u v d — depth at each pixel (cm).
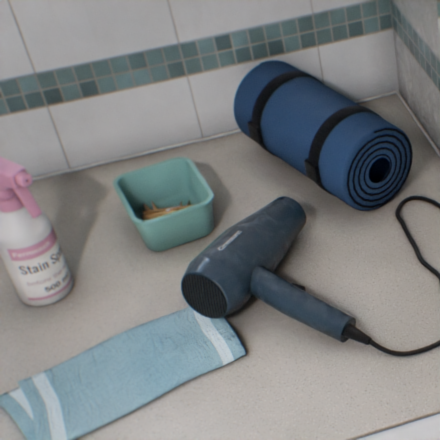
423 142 158.8
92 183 157.7
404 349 124.9
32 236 130.6
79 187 157.2
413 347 125.0
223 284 126.0
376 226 143.8
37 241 131.2
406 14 153.9
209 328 129.2
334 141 140.2
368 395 119.7
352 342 126.6
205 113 162.1
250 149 161.4
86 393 122.6
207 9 152.6
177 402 121.6
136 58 153.6
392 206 147.0
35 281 134.1
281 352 126.4
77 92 153.9
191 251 143.1
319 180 143.4
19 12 145.0
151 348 127.4
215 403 120.9
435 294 132.0
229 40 156.3
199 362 125.0
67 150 158.8
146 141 161.9
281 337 128.4
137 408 121.4
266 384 122.5
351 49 163.5
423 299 131.5
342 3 158.6
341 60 164.1
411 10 150.8
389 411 117.6
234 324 131.0
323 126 141.9
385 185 144.8
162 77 156.5
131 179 148.2
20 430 120.5
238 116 155.3
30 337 132.5
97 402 121.4
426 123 159.5
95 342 130.7
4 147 155.6
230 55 157.8
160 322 130.8
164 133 162.0
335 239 142.4
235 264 127.6
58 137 157.1
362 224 144.5
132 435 118.3
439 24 86.2
